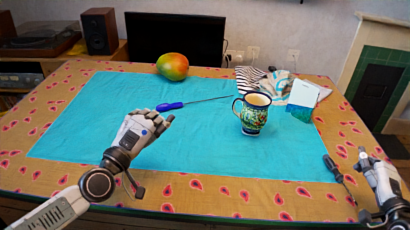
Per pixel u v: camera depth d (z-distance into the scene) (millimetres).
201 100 926
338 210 566
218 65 1618
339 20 1558
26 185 583
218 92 1002
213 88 1027
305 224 546
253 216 551
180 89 1009
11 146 692
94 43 1373
